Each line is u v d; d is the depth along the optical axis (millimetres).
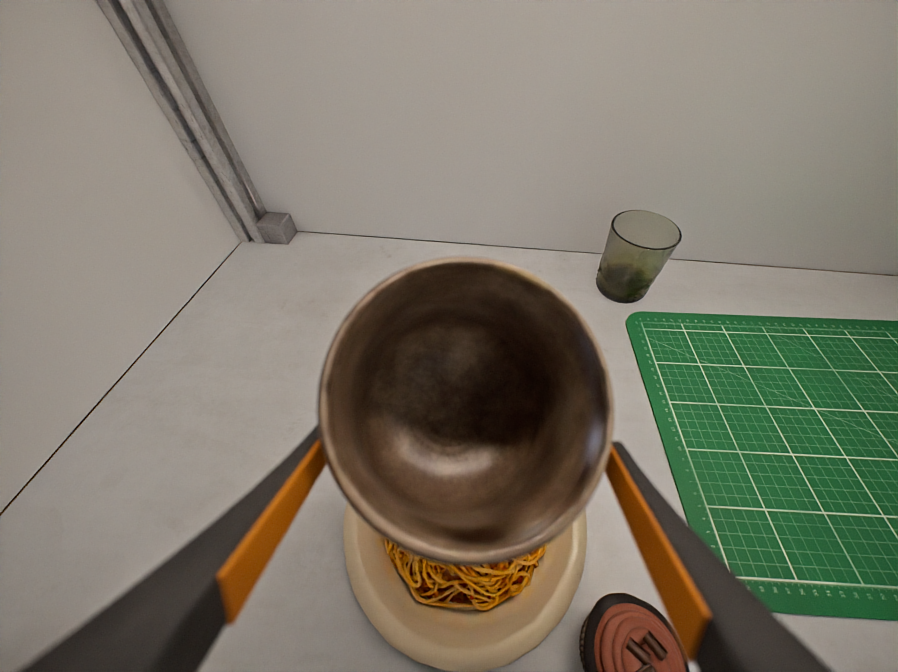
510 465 156
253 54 399
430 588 261
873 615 262
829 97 364
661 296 484
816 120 381
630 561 287
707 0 322
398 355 166
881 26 321
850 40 330
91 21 344
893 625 261
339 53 388
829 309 468
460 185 488
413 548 82
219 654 251
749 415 366
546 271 518
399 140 452
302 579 279
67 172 336
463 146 448
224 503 316
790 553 288
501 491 144
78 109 340
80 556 290
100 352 378
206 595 59
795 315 461
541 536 86
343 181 506
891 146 390
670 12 331
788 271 517
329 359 92
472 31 360
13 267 305
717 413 368
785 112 379
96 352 374
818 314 462
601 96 388
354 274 515
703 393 383
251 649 253
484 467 159
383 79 402
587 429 106
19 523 306
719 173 434
